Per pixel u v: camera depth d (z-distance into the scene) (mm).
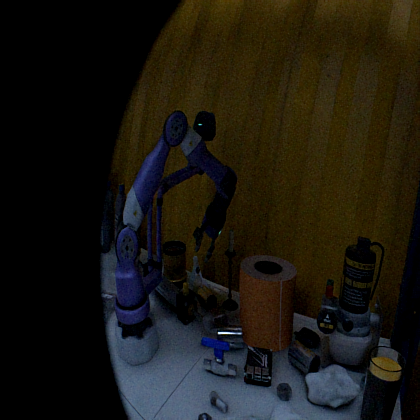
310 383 539
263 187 847
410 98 830
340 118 824
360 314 657
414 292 759
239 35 727
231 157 840
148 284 473
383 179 883
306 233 916
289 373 583
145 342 375
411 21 770
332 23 769
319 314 617
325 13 745
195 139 447
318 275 923
